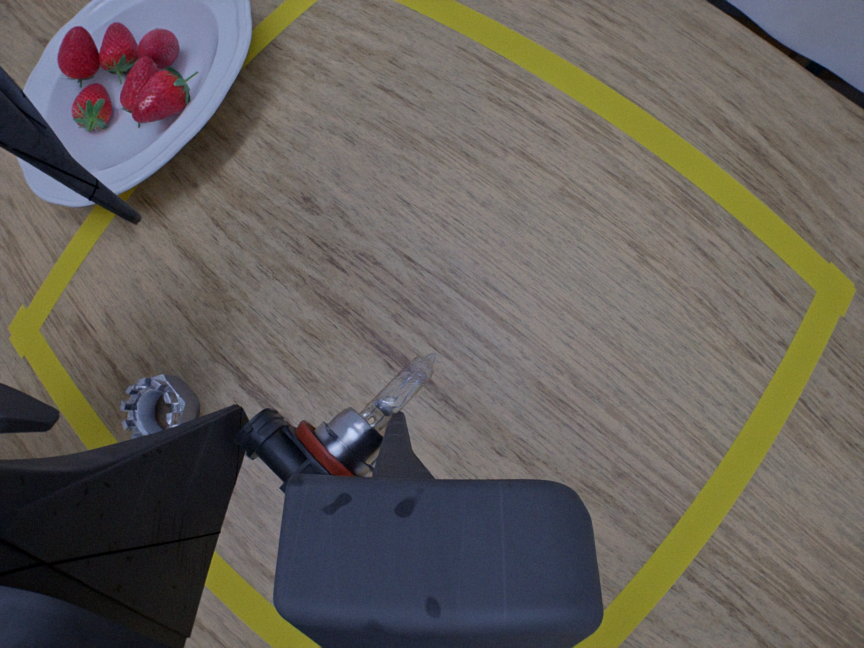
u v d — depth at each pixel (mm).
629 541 281
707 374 294
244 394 316
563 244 317
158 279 337
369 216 331
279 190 340
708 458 285
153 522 93
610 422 295
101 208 353
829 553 263
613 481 288
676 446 288
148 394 303
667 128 326
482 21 353
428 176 332
